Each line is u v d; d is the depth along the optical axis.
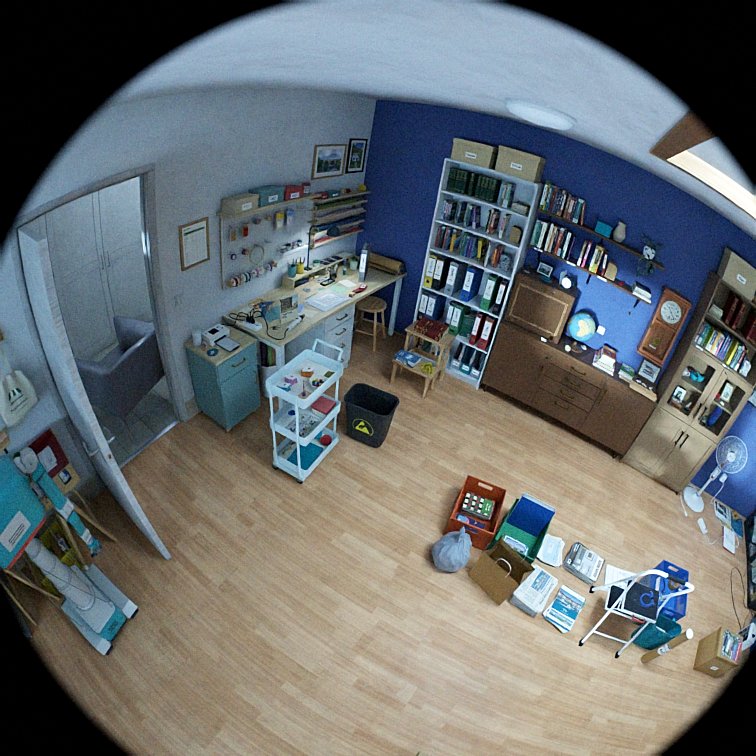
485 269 3.098
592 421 3.242
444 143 2.858
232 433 2.949
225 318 2.800
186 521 2.314
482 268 3.107
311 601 2.101
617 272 2.746
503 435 3.383
